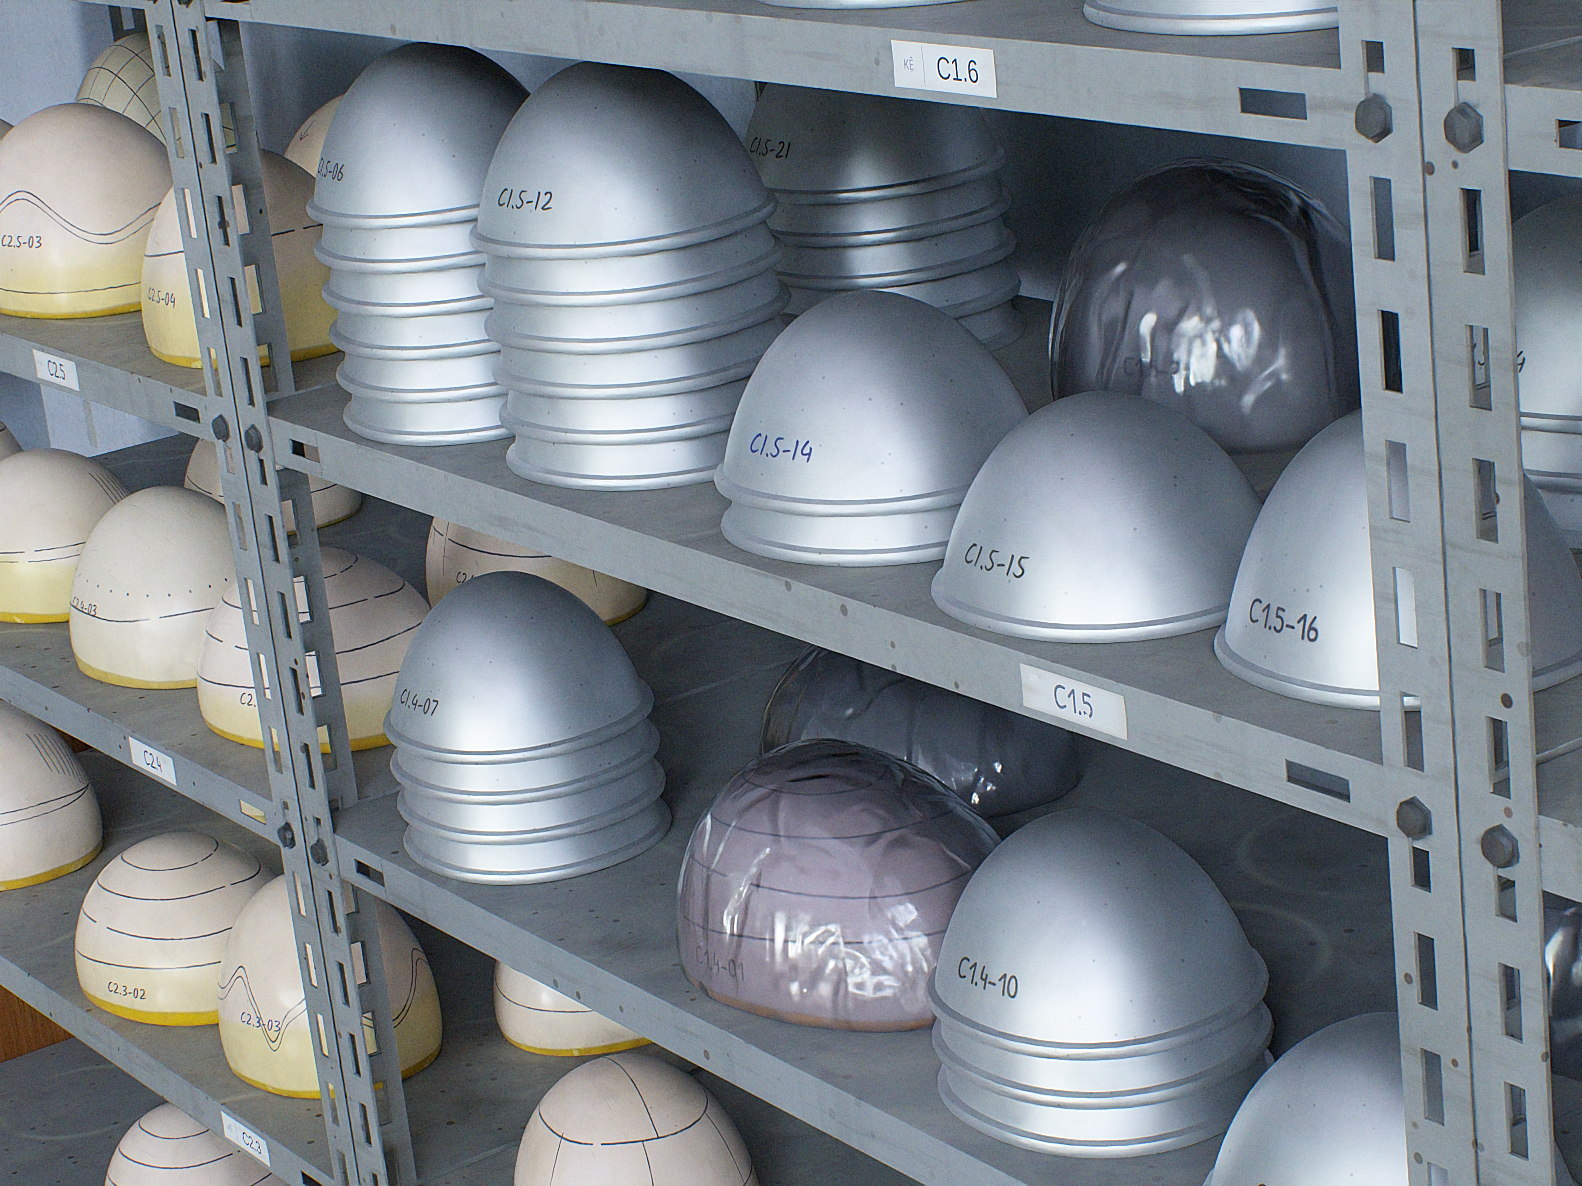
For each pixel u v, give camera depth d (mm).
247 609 2200
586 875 2072
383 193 1960
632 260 1822
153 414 2249
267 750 2232
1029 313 2147
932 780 1882
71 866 2942
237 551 2190
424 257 1961
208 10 2029
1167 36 1386
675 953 1945
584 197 1819
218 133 2055
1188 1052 1653
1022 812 2094
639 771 2103
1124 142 2245
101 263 2431
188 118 2084
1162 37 1385
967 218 2035
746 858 1850
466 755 2051
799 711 2161
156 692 2503
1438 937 1346
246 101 2099
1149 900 1655
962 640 1564
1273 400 1779
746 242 1853
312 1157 2371
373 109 1974
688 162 1828
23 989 2760
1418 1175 1394
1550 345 1575
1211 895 1681
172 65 2083
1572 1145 1615
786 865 1833
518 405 1897
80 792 2953
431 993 2496
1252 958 1694
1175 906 1659
